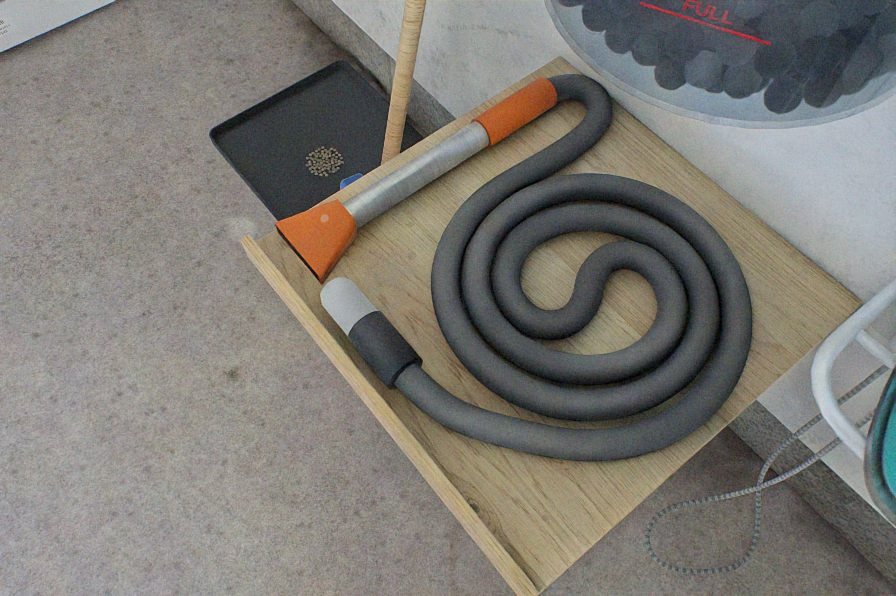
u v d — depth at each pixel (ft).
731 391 2.486
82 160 4.846
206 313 4.316
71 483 3.842
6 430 3.976
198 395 4.074
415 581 3.620
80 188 4.738
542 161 2.904
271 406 4.045
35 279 4.418
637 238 2.786
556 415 2.443
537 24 3.345
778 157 2.672
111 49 5.324
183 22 5.462
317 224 2.762
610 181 2.857
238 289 4.394
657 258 2.689
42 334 4.246
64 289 4.387
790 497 3.829
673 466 2.429
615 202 2.898
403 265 2.791
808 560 3.683
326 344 2.560
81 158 4.853
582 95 3.113
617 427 2.403
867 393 2.995
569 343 2.639
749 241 2.851
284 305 4.345
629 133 3.106
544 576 2.264
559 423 2.496
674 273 2.665
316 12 5.328
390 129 3.302
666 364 2.511
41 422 3.997
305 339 4.240
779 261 2.809
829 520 3.753
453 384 2.561
